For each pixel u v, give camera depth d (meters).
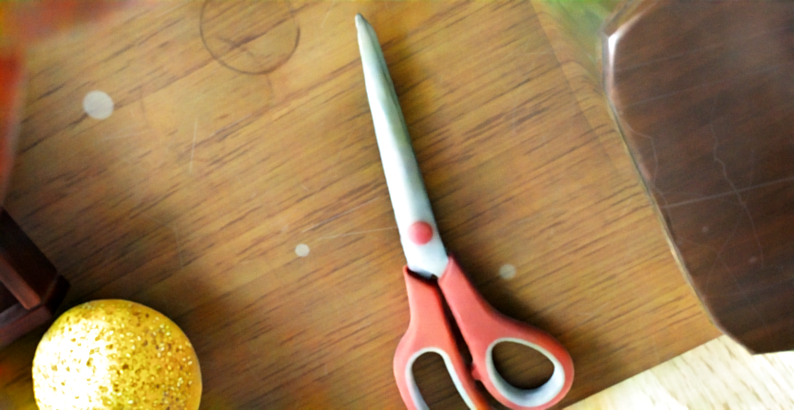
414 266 0.436
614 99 0.246
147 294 0.444
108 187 0.422
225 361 0.459
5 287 0.432
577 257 0.444
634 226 0.438
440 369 0.465
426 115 0.414
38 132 0.411
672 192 0.256
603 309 0.455
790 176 0.255
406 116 0.414
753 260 0.265
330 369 0.463
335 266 0.441
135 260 0.436
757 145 0.251
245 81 0.405
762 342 0.276
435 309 0.440
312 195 0.427
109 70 0.401
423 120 0.415
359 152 0.419
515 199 0.431
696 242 0.263
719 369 0.446
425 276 0.438
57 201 0.424
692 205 0.258
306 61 0.402
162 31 0.395
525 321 0.456
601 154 0.424
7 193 0.421
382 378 0.466
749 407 0.418
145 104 0.407
